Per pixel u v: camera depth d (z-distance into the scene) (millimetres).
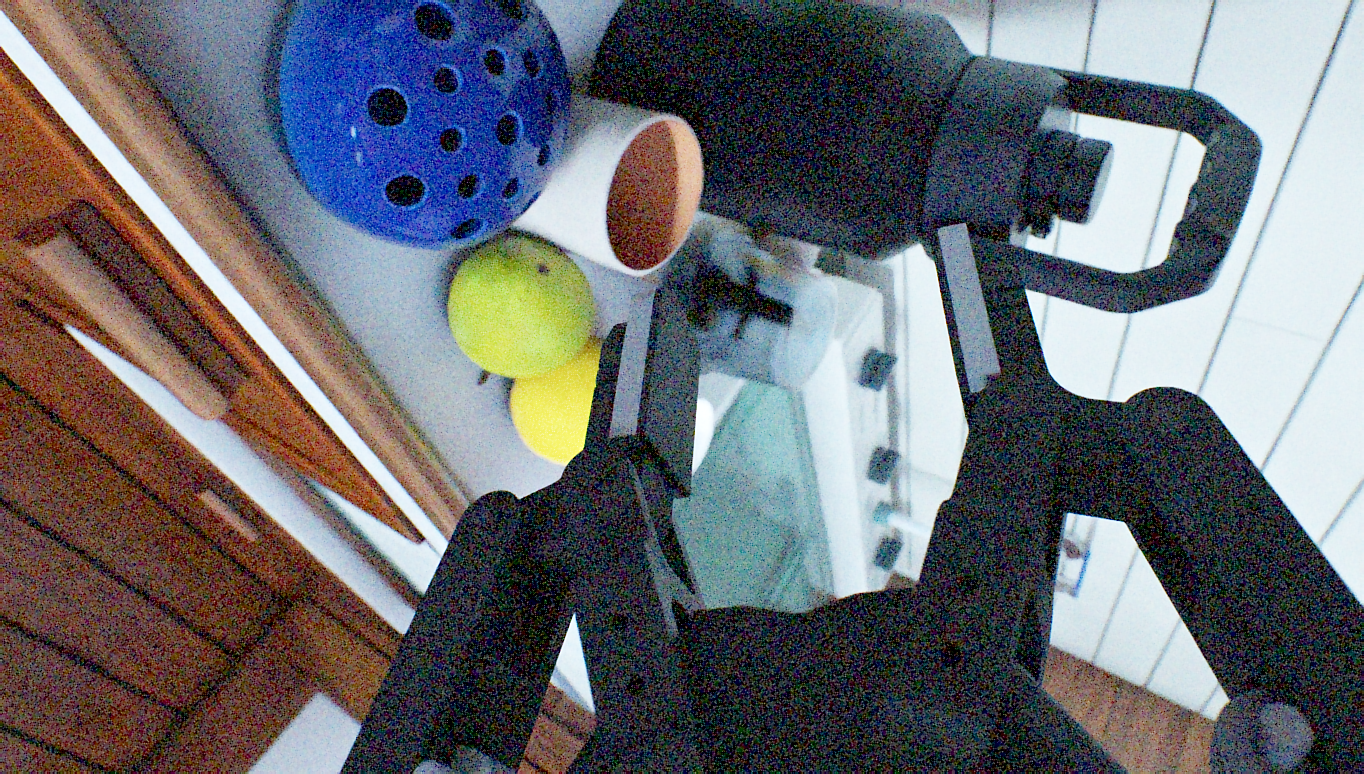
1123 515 124
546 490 147
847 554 1091
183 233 310
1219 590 99
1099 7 568
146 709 1327
